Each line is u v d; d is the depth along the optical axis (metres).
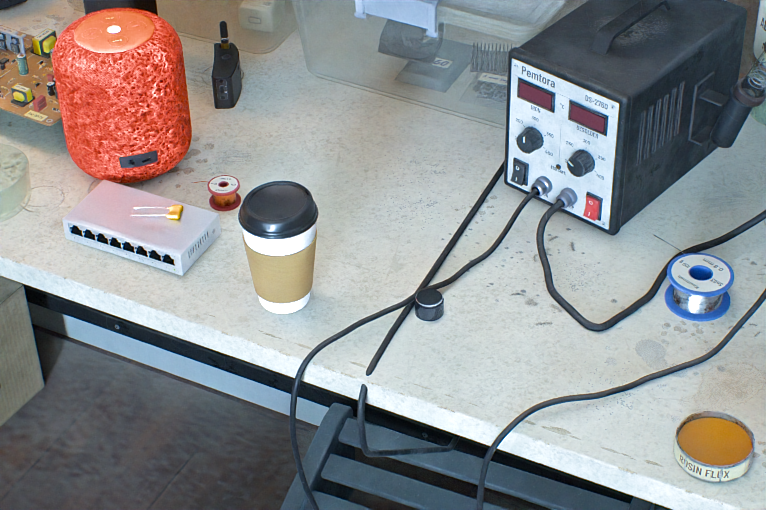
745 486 1.217
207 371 2.382
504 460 2.117
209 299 1.400
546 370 1.321
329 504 2.058
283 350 1.347
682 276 1.364
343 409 2.124
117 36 1.468
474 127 1.597
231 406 2.368
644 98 1.381
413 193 1.514
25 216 1.498
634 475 1.231
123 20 1.491
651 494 1.235
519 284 1.407
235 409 2.363
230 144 1.582
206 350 2.280
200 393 2.391
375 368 1.327
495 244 1.437
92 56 1.449
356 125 1.604
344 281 1.415
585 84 1.377
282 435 2.320
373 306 1.388
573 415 1.280
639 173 1.434
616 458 1.243
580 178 1.436
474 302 1.390
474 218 1.482
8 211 1.505
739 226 1.425
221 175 1.508
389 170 1.543
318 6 1.787
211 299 1.400
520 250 1.444
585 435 1.263
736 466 1.212
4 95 1.593
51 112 1.568
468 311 1.381
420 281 1.413
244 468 2.271
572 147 1.424
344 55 1.706
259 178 1.537
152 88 1.463
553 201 1.475
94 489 2.245
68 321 2.473
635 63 1.400
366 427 2.115
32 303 2.490
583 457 1.246
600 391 1.299
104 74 1.444
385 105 1.631
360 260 1.438
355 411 2.202
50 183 1.538
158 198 1.476
